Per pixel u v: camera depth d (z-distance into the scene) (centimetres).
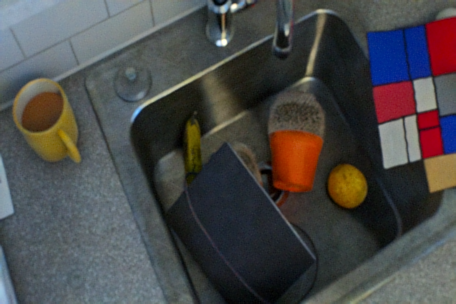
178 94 97.3
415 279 83.7
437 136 89.8
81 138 92.2
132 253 85.1
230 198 94.3
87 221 86.9
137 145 97.3
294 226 104.5
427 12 101.6
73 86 95.8
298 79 115.5
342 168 105.5
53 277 83.7
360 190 103.7
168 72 96.6
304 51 109.0
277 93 114.7
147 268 84.2
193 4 100.8
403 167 98.7
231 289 96.5
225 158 93.6
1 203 87.7
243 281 95.3
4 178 89.4
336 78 110.8
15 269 84.1
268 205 92.6
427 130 90.7
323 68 113.0
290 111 100.9
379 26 100.5
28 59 89.3
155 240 85.6
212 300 99.4
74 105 94.5
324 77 114.5
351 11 101.4
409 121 92.5
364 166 109.0
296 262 92.5
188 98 99.8
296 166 99.4
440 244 85.4
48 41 88.6
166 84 95.7
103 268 84.2
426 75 94.2
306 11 101.4
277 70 108.7
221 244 96.0
